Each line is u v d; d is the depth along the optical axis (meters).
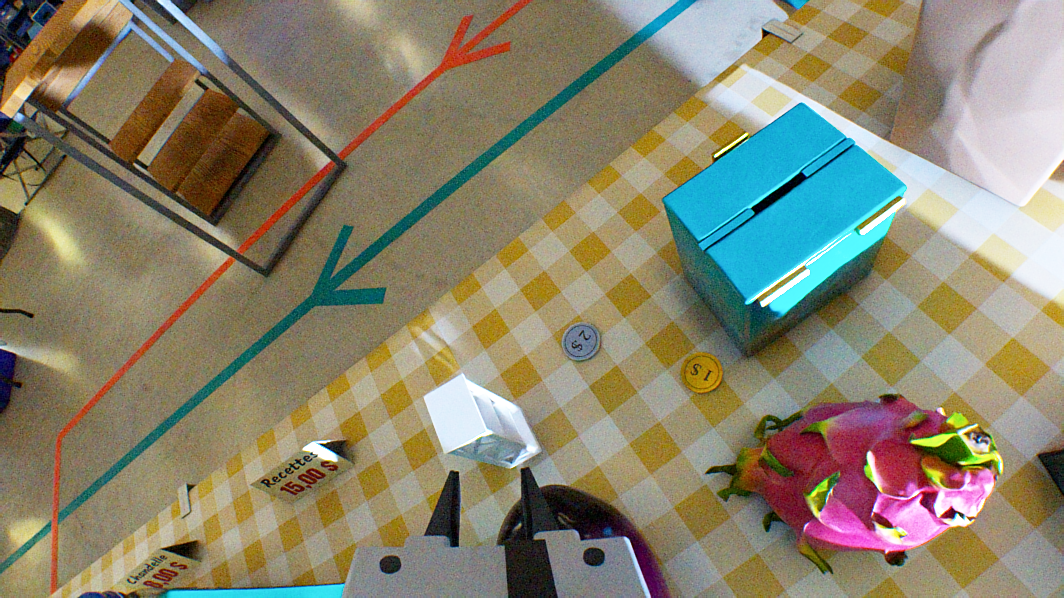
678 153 0.389
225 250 1.629
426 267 1.448
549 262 0.400
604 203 0.401
